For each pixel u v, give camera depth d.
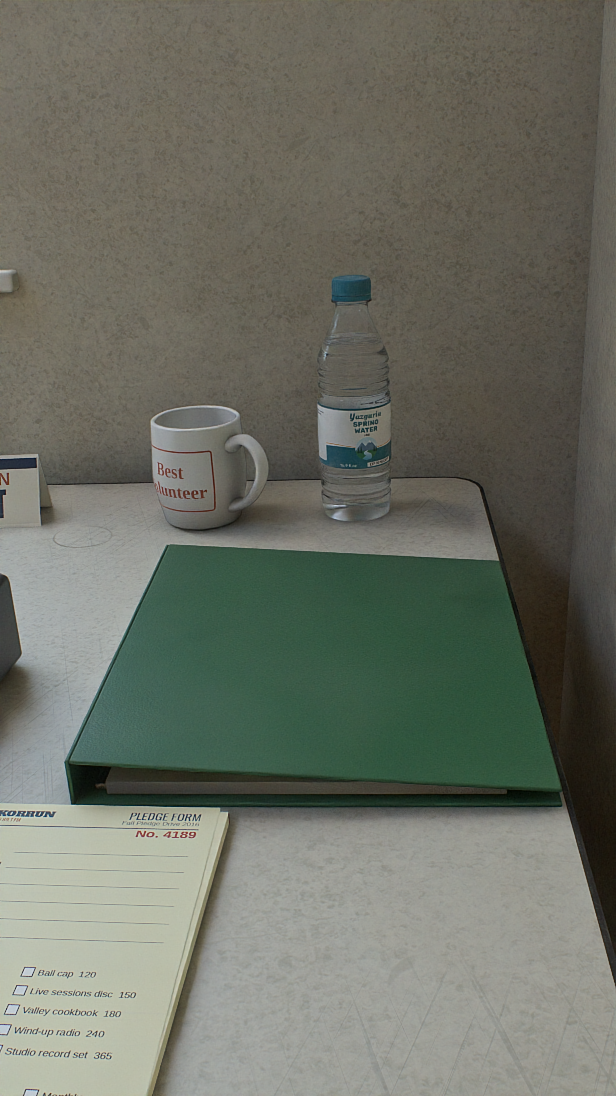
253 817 0.543
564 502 1.069
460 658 0.661
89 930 0.460
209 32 0.911
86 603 0.790
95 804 0.555
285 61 0.918
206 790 0.558
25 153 0.959
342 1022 0.418
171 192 0.967
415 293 0.993
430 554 0.851
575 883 0.488
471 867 0.501
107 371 1.038
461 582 0.767
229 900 0.486
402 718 0.594
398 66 0.915
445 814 0.539
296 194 0.962
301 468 1.069
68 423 1.062
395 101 0.926
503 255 0.975
